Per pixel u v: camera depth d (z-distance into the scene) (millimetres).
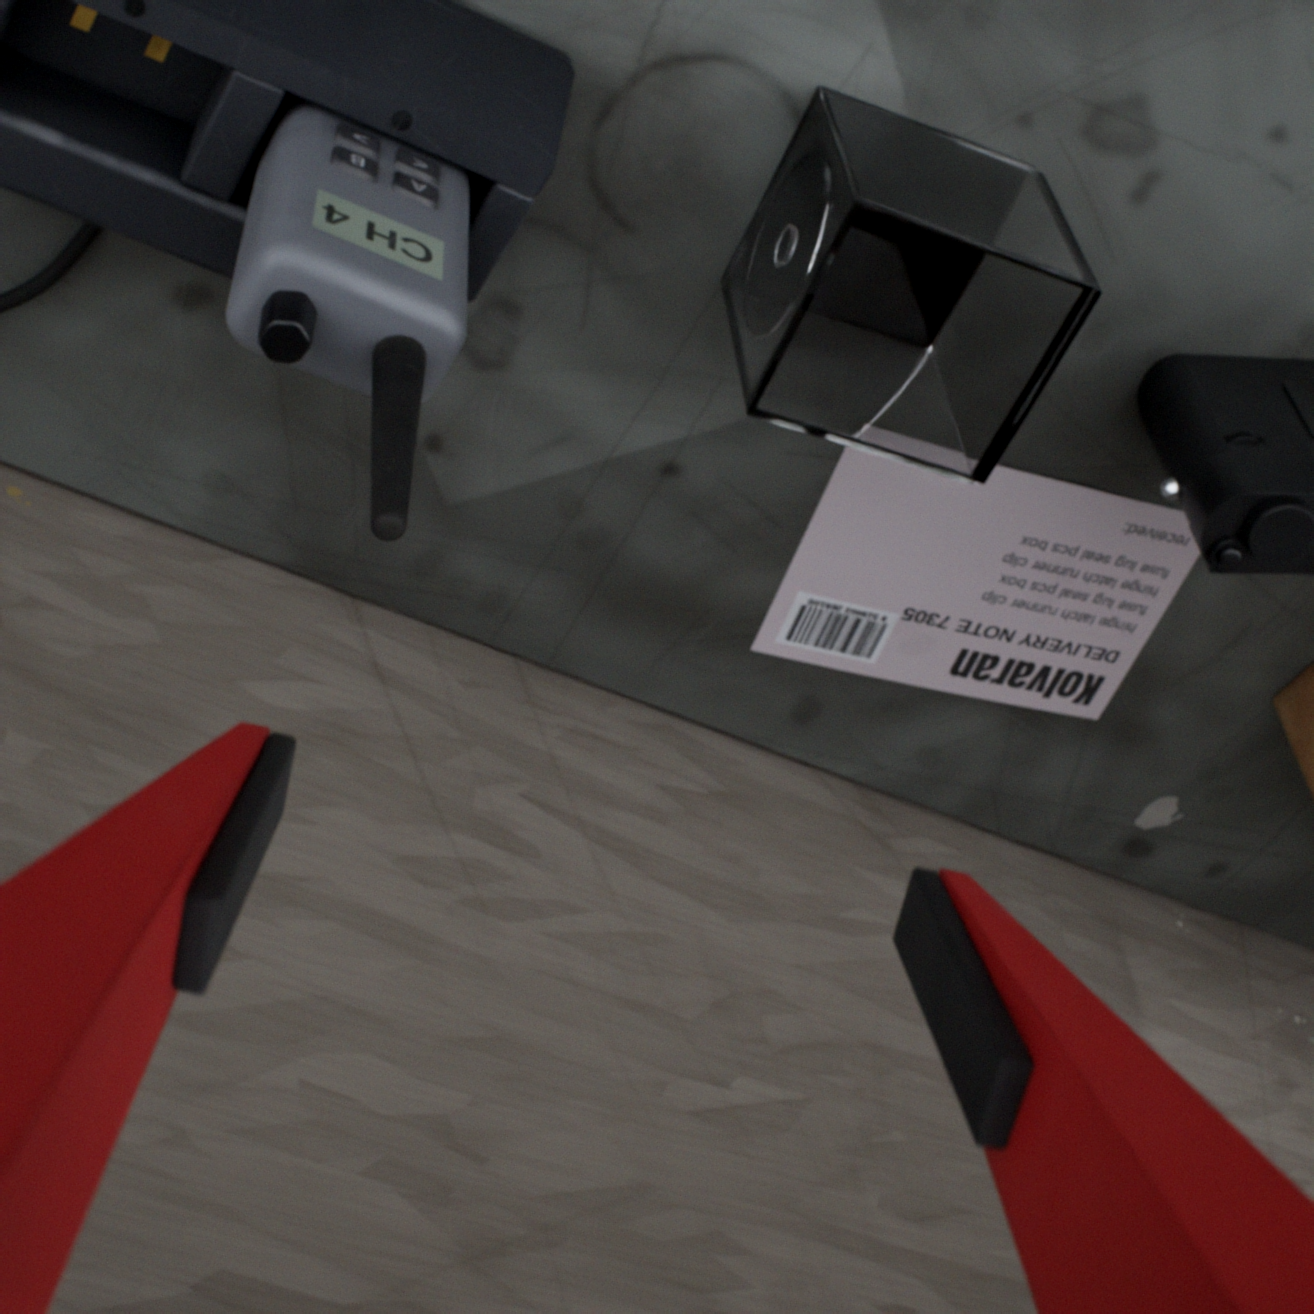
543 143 528
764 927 691
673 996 641
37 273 594
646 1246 559
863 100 577
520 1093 576
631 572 697
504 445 656
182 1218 483
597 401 646
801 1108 635
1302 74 577
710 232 605
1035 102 580
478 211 535
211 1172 498
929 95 577
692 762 737
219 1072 523
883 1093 661
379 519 423
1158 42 568
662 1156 588
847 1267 594
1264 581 722
